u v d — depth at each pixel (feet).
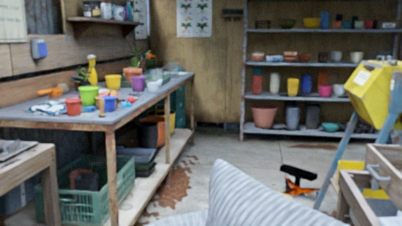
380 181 4.628
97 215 6.594
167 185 10.089
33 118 5.990
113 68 11.786
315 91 15.088
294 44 14.816
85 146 10.957
